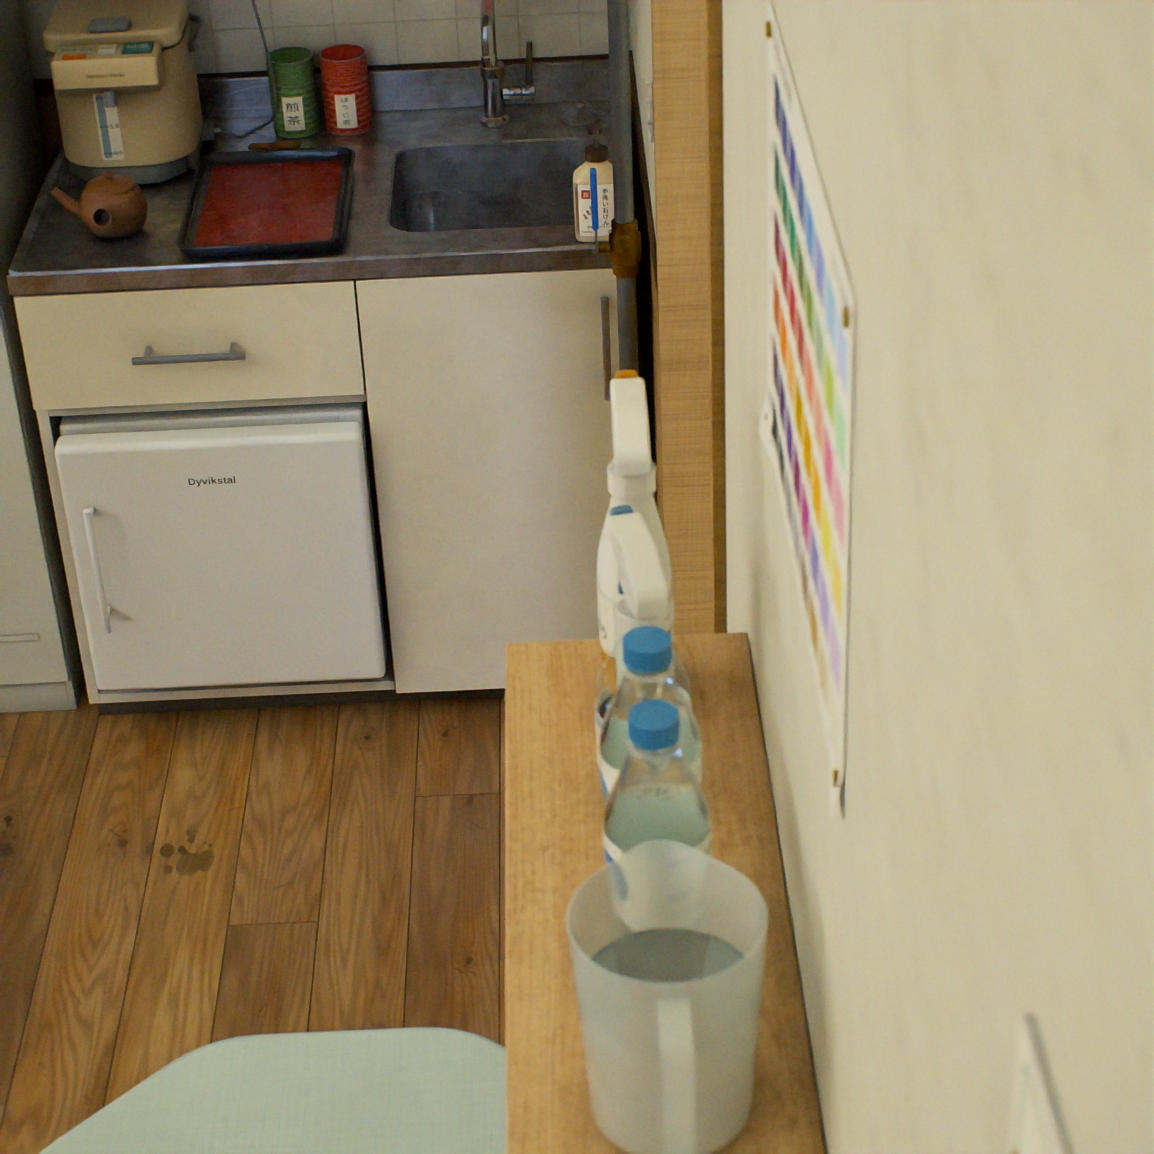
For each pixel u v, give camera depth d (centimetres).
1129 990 60.0
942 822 90.3
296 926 359.3
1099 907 63.1
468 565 383.9
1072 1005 67.3
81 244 362.9
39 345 361.4
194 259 356.7
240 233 362.2
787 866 162.3
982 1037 83.3
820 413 126.0
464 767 390.3
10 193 376.9
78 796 388.2
